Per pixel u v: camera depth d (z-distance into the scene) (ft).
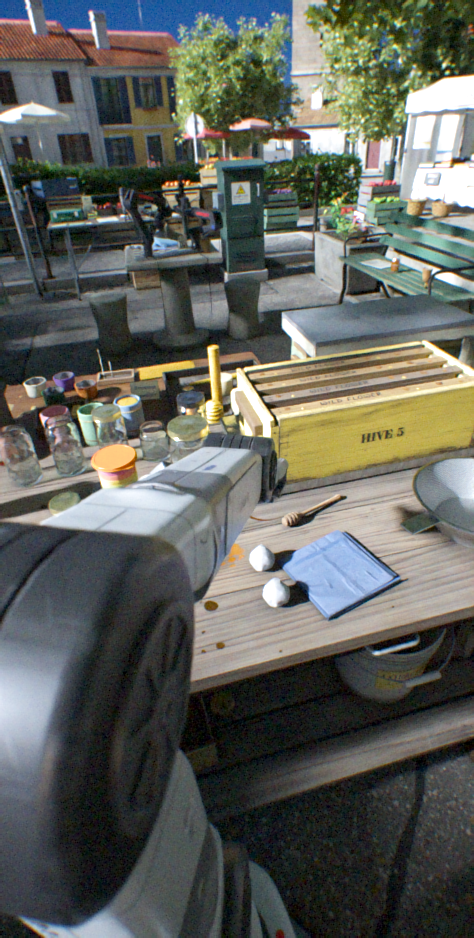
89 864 0.346
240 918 1.132
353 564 2.739
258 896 1.771
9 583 0.390
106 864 0.377
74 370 12.394
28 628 0.358
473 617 2.864
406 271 13.257
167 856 0.673
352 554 2.803
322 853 3.951
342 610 2.499
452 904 3.659
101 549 0.428
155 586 0.444
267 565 2.706
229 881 1.185
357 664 3.731
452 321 4.981
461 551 2.831
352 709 4.191
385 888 3.753
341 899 3.711
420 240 13.346
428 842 3.979
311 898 3.724
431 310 5.295
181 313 12.977
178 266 11.561
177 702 0.529
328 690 4.342
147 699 0.429
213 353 4.540
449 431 3.525
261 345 13.223
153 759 0.458
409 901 3.684
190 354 12.925
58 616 0.362
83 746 0.329
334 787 4.338
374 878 3.805
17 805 0.313
